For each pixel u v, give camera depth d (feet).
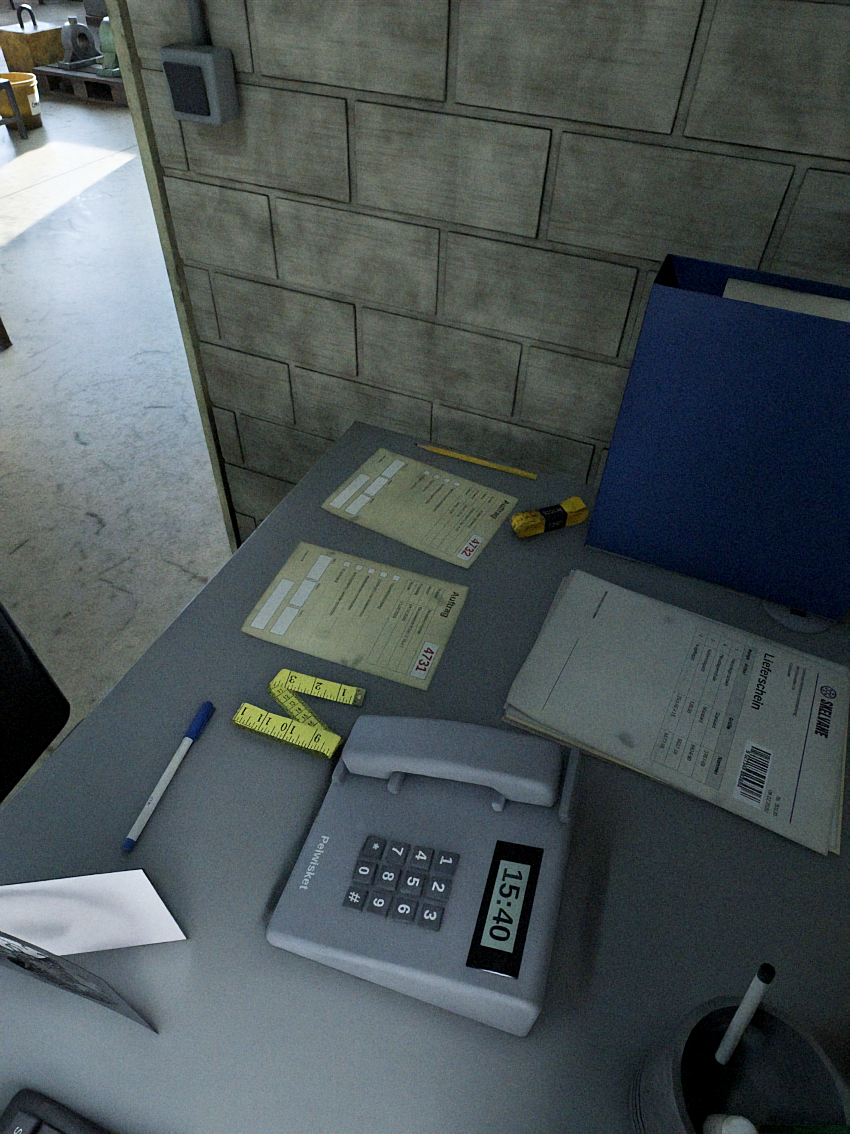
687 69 2.247
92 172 12.929
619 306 2.810
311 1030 1.622
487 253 2.886
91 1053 1.580
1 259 10.218
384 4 2.458
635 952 1.758
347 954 1.624
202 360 3.930
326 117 2.791
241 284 3.485
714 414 2.214
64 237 10.835
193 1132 1.489
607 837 1.961
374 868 1.748
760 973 1.247
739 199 2.415
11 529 6.300
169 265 3.573
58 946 1.669
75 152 13.700
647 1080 1.436
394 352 3.385
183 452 7.159
